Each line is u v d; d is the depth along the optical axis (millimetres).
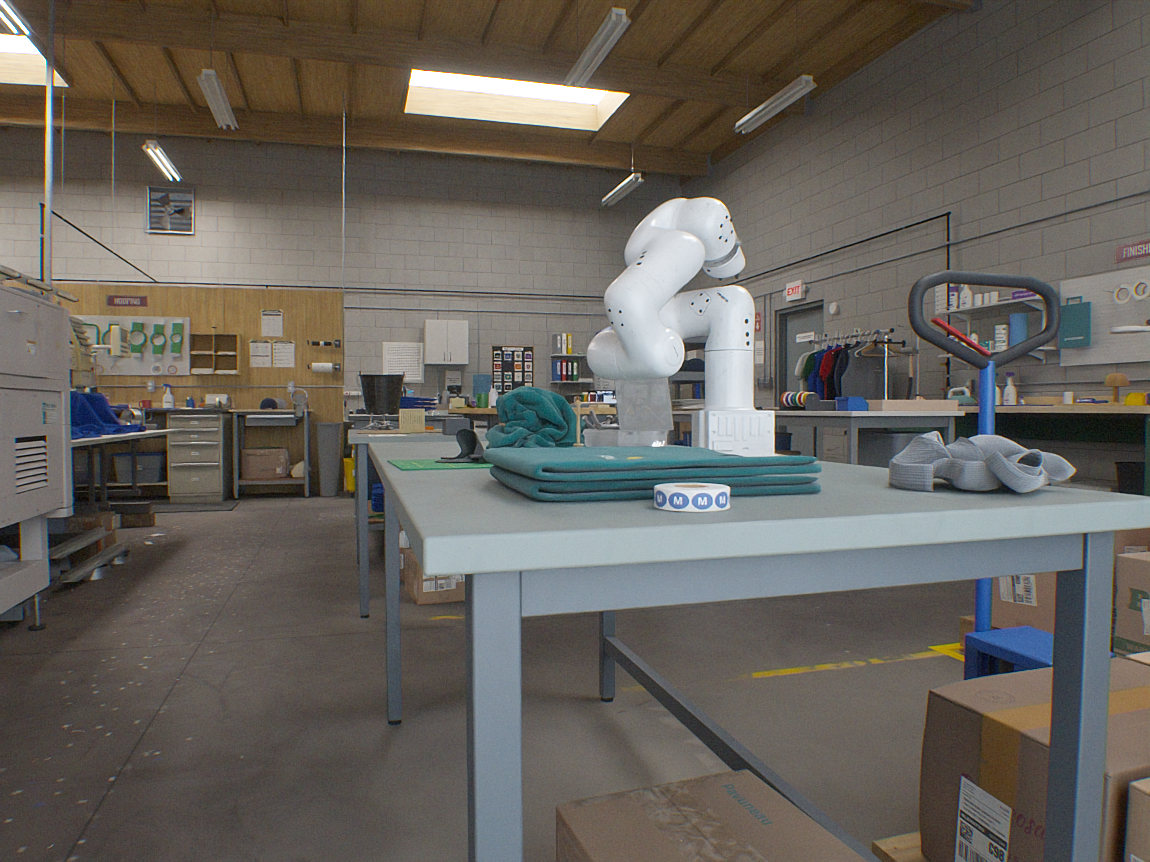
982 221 6150
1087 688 786
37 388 2823
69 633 3018
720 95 8104
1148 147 4780
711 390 1269
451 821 1652
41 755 1928
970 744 1175
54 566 3747
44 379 2891
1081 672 786
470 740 624
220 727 2136
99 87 8310
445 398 6337
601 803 1150
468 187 10915
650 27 7183
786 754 1971
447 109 9174
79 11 6437
